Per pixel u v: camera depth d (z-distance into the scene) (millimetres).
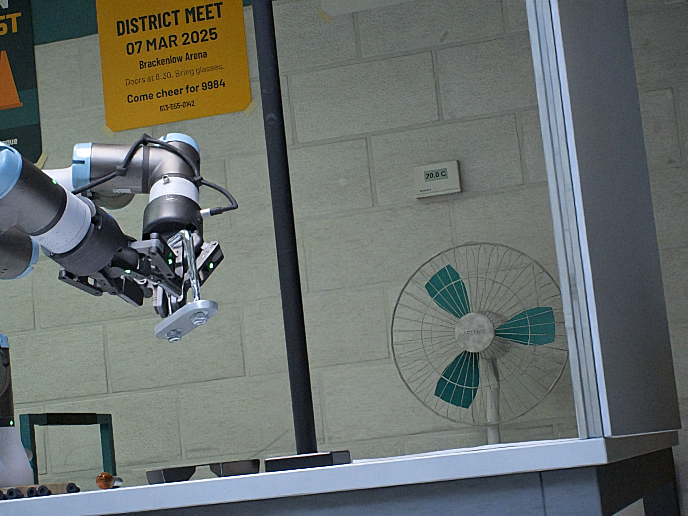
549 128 1310
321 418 4202
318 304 4233
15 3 4568
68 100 4496
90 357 4403
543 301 4066
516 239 4100
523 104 4128
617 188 1677
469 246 4133
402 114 4217
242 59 4356
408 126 4211
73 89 4495
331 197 4251
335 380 4200
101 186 2067
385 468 1317
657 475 1896
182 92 4396
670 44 4036
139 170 2060
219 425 4279
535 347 3804
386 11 4256
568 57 1345
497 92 4150
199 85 4384
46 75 4522
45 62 4527
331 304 4223
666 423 1931
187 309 1835
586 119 1432
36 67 4534
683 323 3964
